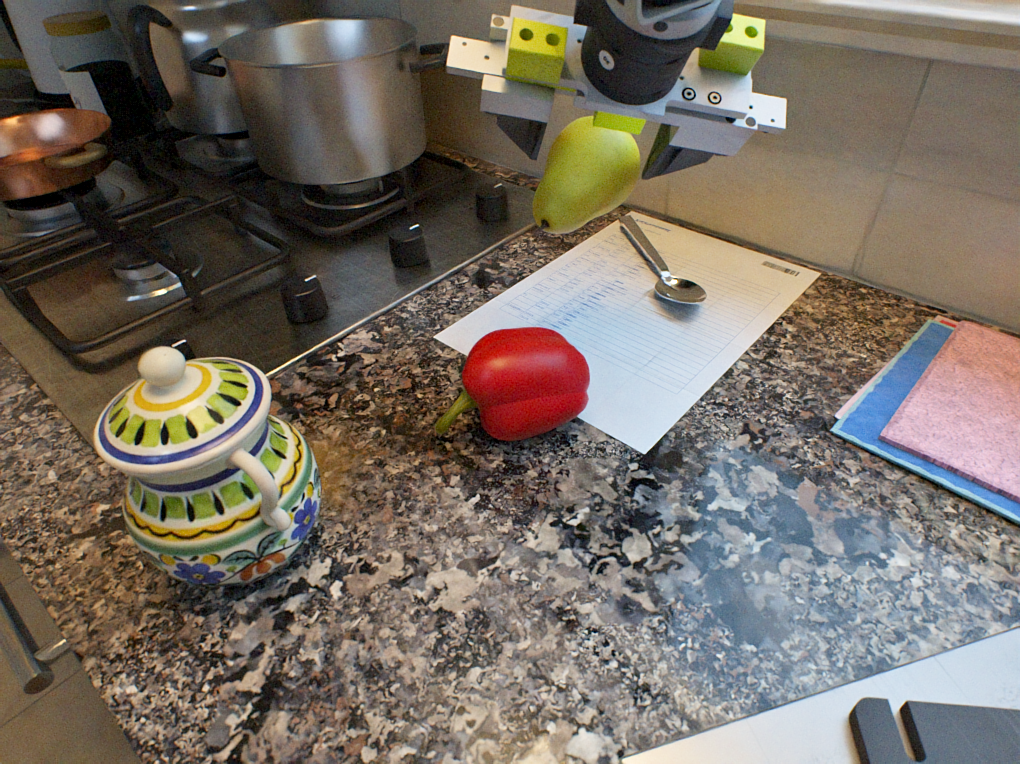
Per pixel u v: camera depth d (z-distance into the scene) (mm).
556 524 392
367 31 734
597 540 382
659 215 694
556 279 602
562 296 579
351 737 303
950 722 279
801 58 522
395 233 611
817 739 284
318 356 526
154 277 609
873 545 373
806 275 592
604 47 324
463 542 384
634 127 366
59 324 563
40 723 1198
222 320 559
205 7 726
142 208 715
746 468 420
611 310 560
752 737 286
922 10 433
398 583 365
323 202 725
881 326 532
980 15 415
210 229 691
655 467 424
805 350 511
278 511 321
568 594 356
